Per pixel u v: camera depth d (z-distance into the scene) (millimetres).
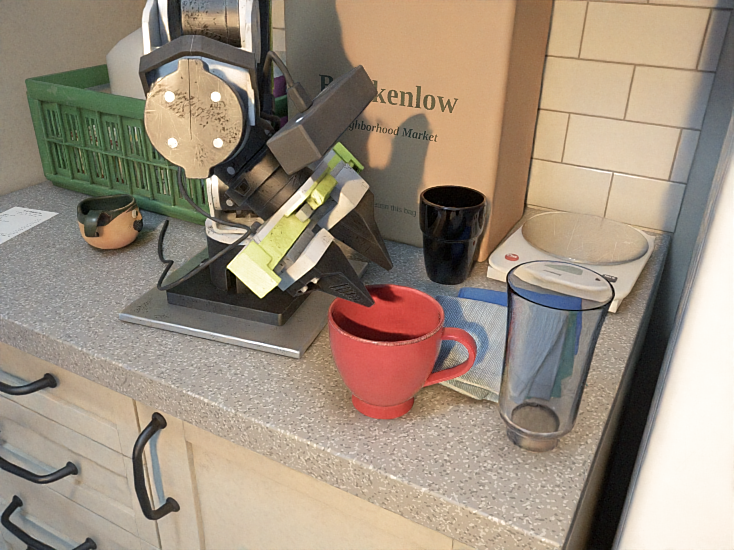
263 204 492
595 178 983
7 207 998
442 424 579
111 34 1153
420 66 796
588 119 954
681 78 876
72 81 1073
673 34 860
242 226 689
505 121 802
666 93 892
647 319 906
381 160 874
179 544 820
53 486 930
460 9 746
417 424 578
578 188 1002
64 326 707
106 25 1140
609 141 953
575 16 908
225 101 413
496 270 808
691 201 935
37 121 1025
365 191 552
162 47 423
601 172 976
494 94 766
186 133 416
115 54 1067
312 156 416
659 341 1042
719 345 204
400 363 530
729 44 838
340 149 576
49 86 978
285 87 979
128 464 801
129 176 978
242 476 708
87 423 810
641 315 753
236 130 418
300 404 600
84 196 1045
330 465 554
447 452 548
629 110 923
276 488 687
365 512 620
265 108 659
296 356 660
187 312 719
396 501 532
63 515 972
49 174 1064
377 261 555
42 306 743
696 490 228
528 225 899
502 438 565
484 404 605
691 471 226
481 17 739
